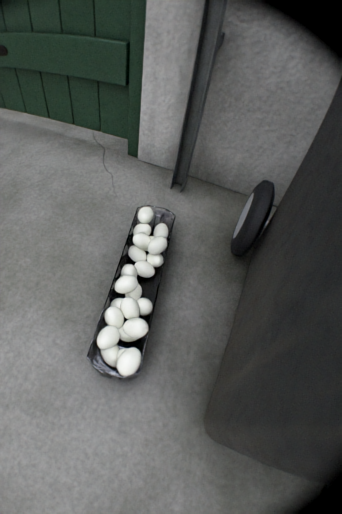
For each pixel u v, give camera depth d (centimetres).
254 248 67.0
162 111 74.8
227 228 76.6
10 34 74.1
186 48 58.6
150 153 88.4
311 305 23.3
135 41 63.1
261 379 28.2
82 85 82.5
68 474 44.5
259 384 28.2
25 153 94.9
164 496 42.8
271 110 61.1
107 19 62.8
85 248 71.9
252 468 45.0
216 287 66.0
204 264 69.7
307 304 24.2
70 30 69.0
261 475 44.2
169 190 84.9
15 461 45.3
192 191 84.8
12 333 58.8
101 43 66.9
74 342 58.0
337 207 24.7
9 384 52.9
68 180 86.8
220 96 64.3
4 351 56.6
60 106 92.9
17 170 89.5
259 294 44.5
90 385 53.3
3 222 76.6
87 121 93.3
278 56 51.0
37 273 67.4
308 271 27.0
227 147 74.6
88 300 63.6
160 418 50.2
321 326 20.0
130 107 79.4
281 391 22.3
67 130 103.3
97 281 66.4
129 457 46.4
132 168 90.6
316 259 25.9
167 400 52.0
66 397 51.9
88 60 72.5
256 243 67.0
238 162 76.6
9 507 40.8
